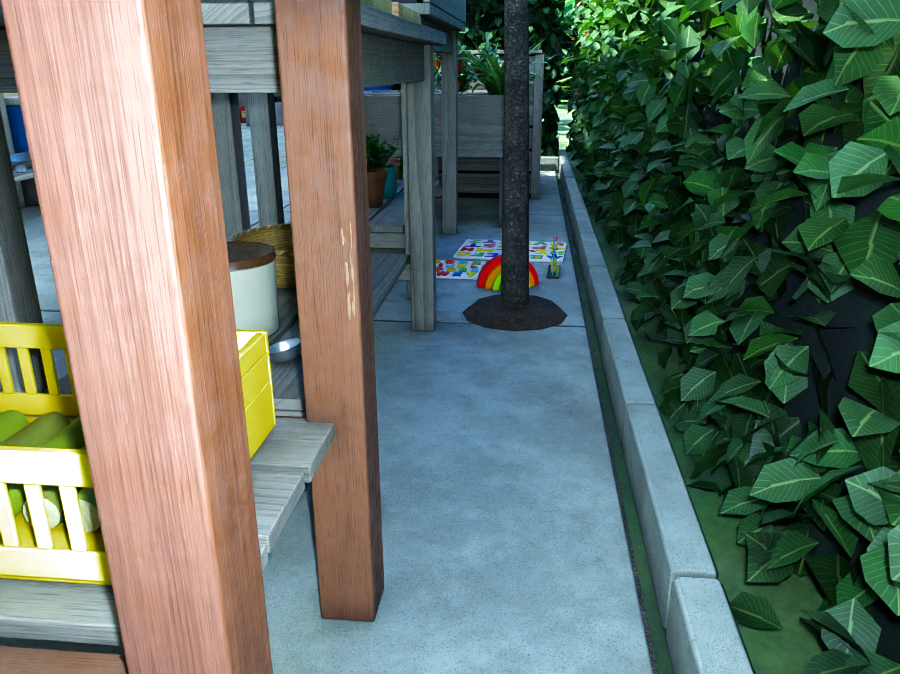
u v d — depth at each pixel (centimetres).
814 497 89.2
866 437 76.6
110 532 44.7
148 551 44.8
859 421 67.1
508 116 195.1
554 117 517.2
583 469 131.2
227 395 45.6
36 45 35.4
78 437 74.8
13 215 108.9
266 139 215.4
